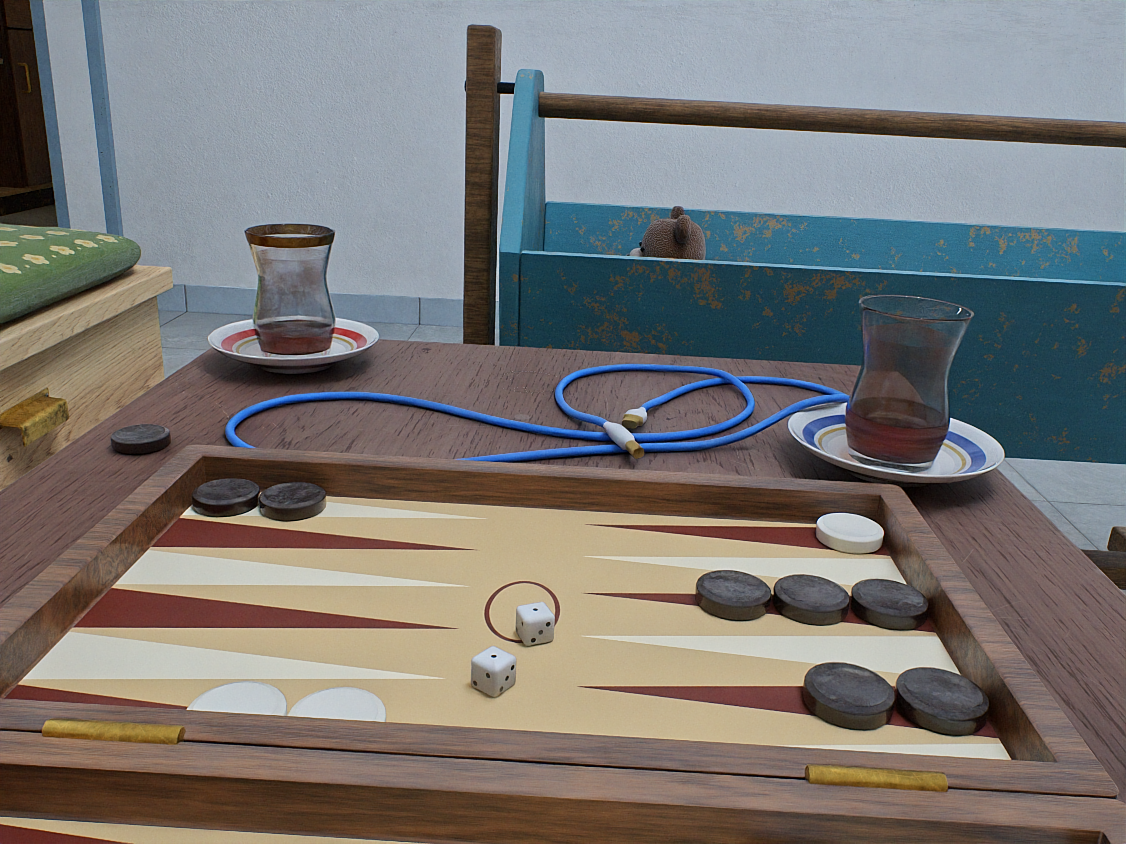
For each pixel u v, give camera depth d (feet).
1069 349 3.017
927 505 1.585
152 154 7.773
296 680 1.013
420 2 7.337
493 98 3.303
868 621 1.176
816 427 1.796
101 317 3.814
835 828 0.795
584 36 7.379
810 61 7.386
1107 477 5.567
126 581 1.187
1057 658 1.168
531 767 0.822
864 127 3.359
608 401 2.016
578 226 4.122
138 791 0.806
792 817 0.793
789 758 0.849
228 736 0.841
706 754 0.849
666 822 0.799
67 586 1.078
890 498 1.405
